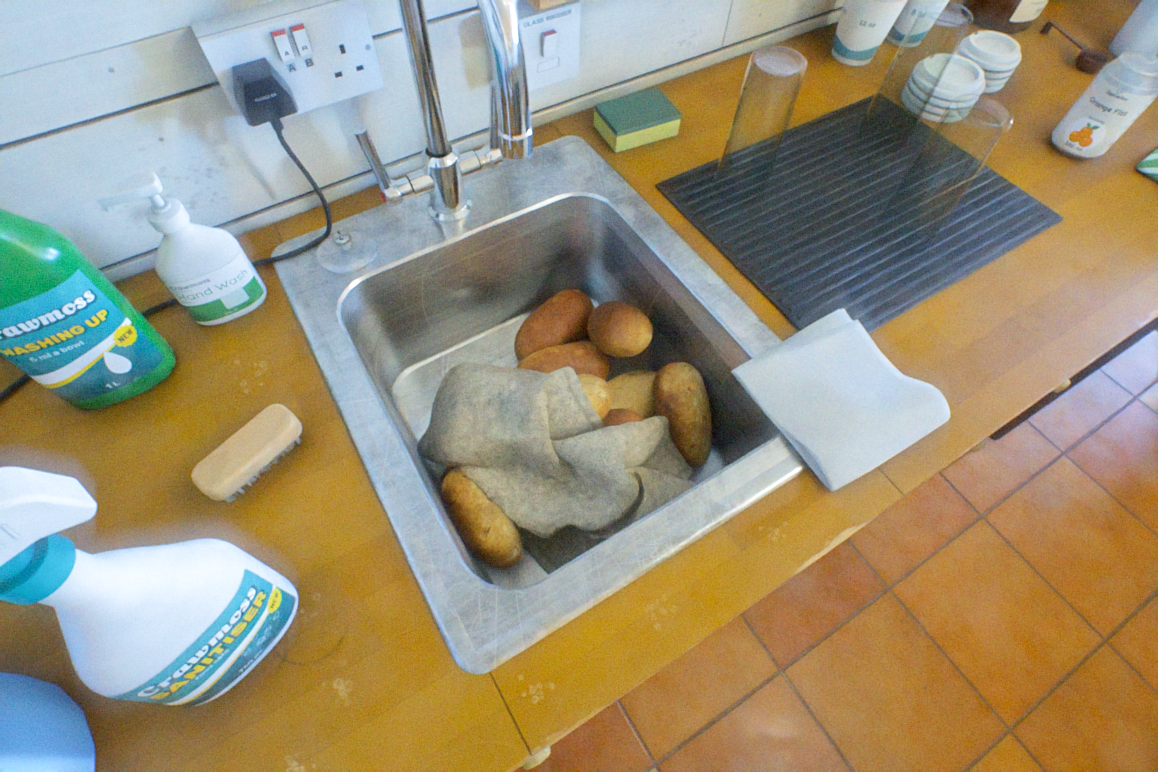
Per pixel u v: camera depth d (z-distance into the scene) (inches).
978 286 25.65
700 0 30.90
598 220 29.35
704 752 46.47
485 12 14.36
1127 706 48.29
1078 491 58.25
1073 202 28.59
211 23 20.23
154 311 24.49
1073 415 62.84
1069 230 27.56
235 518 19.93
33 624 18.10
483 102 28.75
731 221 27.39
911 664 49.88
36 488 9.84
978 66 31.35
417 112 27.31
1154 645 50.77
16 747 13.97
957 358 23.61
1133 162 30.26
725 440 27.77
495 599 18.54
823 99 32.90
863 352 23.19
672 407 26.25
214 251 21.86
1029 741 46.93
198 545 14.49
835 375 22.49
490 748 16.48
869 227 27.07
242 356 23.43
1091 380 65.24
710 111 32.17
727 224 27.28
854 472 20.43
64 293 18.08
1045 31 36.81
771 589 18.83
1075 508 57.31
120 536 19.57
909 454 21.35
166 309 24.68
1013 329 24.41
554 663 17.66
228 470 19.42
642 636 18.07
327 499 20.32
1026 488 58.38
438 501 23.42
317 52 21.69
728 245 26.57
